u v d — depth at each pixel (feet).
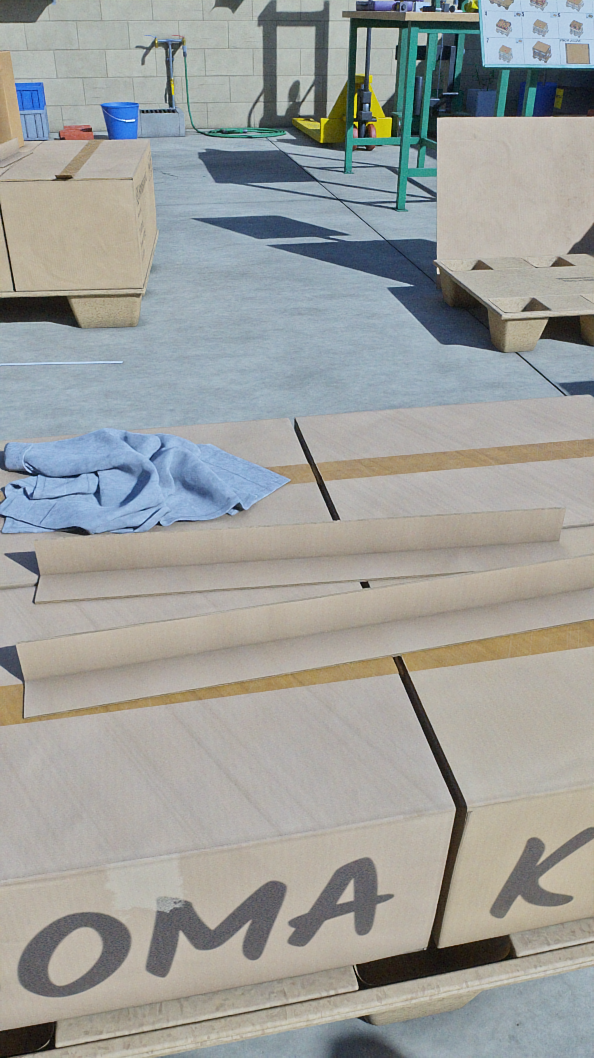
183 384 7.210
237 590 2.823
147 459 3.294
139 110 19.774
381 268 10.411
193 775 2.151
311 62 21.629
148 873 1.960
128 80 21.031
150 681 2.428
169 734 2.269
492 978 2.398
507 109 23.277
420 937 2.414
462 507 3.298
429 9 12.299
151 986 2.261
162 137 20.578
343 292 9.531
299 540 2.925
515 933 2.516
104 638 2.408
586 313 7.707
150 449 3.497
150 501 3.116
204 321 8.632
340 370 7.508
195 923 2.121
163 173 16.160
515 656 2.543
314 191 14.673
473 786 2.124
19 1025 2.249
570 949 2.472
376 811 2.057
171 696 2.387
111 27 20.295
